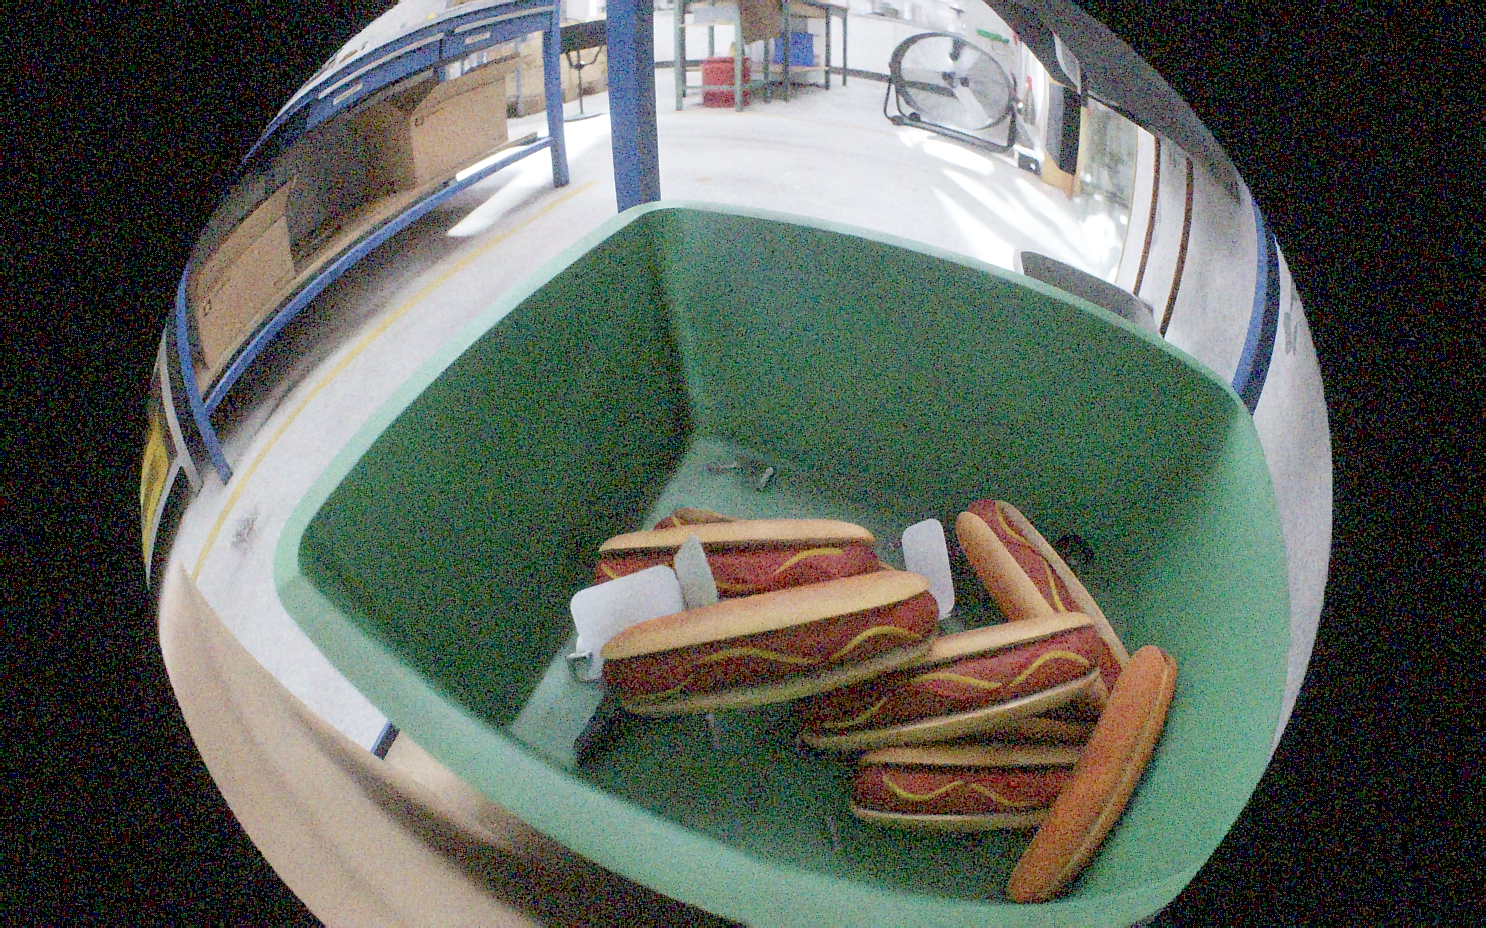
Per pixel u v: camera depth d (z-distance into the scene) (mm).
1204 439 235
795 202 1376
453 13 660
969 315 274
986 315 269
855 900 88
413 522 204
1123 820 182
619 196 361
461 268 1196
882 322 299
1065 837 180
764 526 271
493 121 1283
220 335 681
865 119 2374
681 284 333
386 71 655
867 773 224
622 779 257
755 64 2947
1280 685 89
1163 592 261
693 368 372
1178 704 191
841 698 242
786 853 230
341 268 923
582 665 294
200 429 611
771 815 245
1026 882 181
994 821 208
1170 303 471
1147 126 447
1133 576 311
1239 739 110
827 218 1301
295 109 403
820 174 1571
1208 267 379
